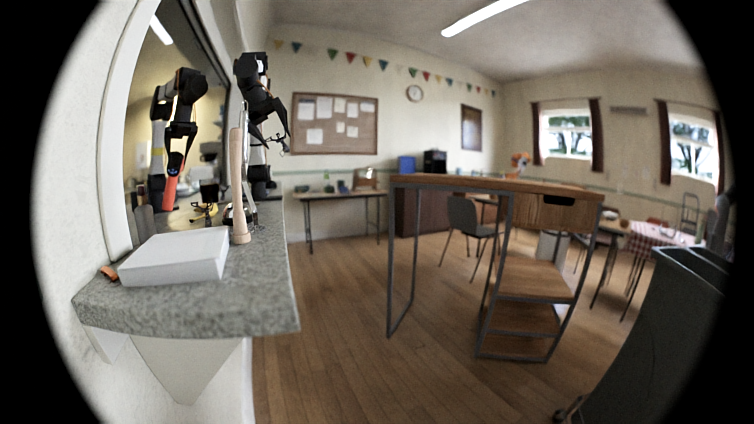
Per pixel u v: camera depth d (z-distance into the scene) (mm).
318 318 1413
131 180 2542
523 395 687
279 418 609
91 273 103
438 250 2757
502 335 1105
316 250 2690
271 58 2306
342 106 2891
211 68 1025
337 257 2507
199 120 3404
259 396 701
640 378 163
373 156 3260
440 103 3600
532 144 3912
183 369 213
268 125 2526
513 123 4258
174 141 3202
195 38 599
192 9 413
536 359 871
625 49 1147
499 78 3972
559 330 813
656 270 258
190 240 249
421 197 3198
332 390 832
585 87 2489
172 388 195
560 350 903
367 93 3018
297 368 943
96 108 95
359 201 3299
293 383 836
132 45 119
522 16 1709
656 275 253
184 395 208
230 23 743
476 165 4239
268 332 182
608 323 943
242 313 168
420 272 2169
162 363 190
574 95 2762
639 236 793
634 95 1593
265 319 179
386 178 3420
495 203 2161
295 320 194
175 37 526
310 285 1856
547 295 825
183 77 354
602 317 1035
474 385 832
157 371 181
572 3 1031
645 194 1786
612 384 272
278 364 944
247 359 856
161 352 191
